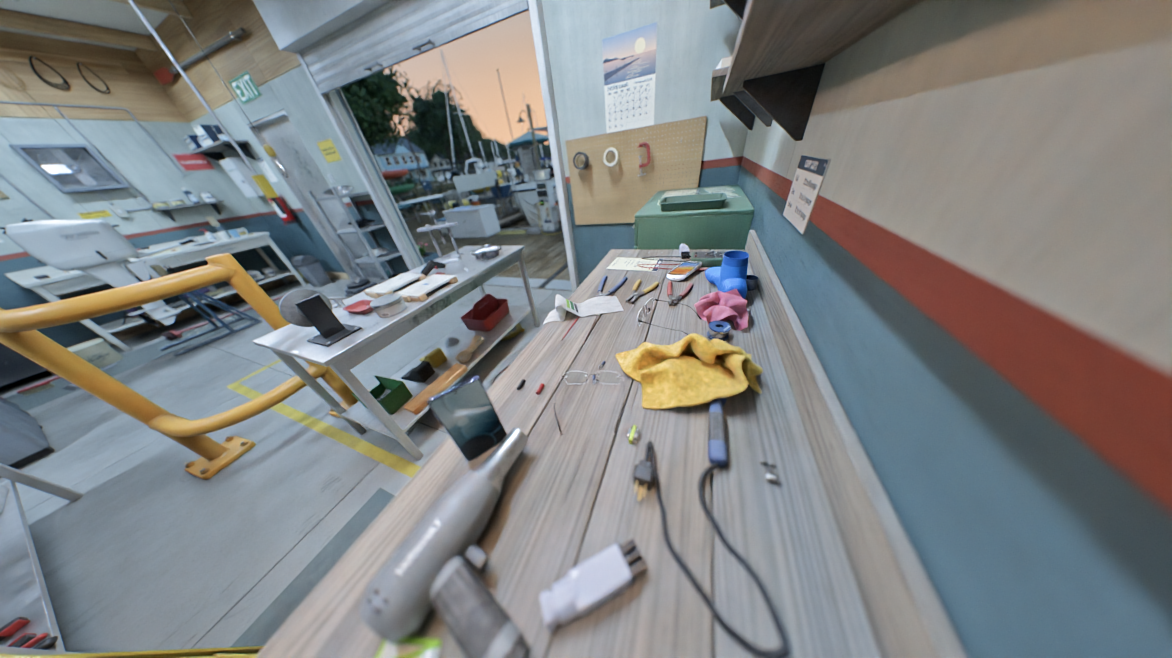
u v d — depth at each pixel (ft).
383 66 6.861
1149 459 0.417
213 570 3.544
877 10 1.059
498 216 25.438
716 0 4.081
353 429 5.330
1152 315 0.432
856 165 1.330
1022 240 0.616
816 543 0.996
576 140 6.382
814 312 1.562
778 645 0.811
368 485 4.288
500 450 1.292
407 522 1.231
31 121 8.991
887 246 1.043
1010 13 0.707
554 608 0.869
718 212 3.747
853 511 0.946
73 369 3.708
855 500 0.943
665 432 1.456
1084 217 0.522
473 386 1.256
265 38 7.983
